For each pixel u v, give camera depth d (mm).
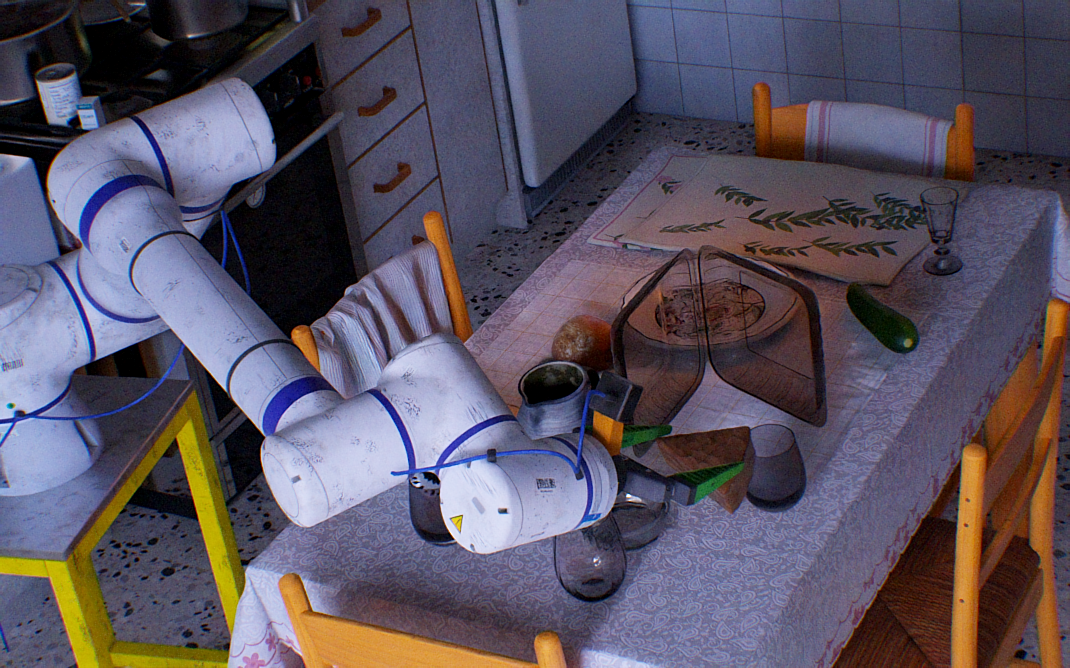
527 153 5084
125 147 2519
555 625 2642
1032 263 3316
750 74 5398
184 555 4218
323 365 3197
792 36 5281
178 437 3340
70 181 2493
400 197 4713
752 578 2667
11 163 3837
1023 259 3272
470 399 2192
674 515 2802
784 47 5310
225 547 3437
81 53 4036
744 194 3504
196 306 2322
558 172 5263
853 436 2896
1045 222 3346
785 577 2658
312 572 2803
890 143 3592
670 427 2447
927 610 3059
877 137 3604
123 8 4295
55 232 3971
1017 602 3093
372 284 3330
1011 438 2760
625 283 3328
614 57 5357
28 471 3092
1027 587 3143
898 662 2981
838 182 3490
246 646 2862
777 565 2681
